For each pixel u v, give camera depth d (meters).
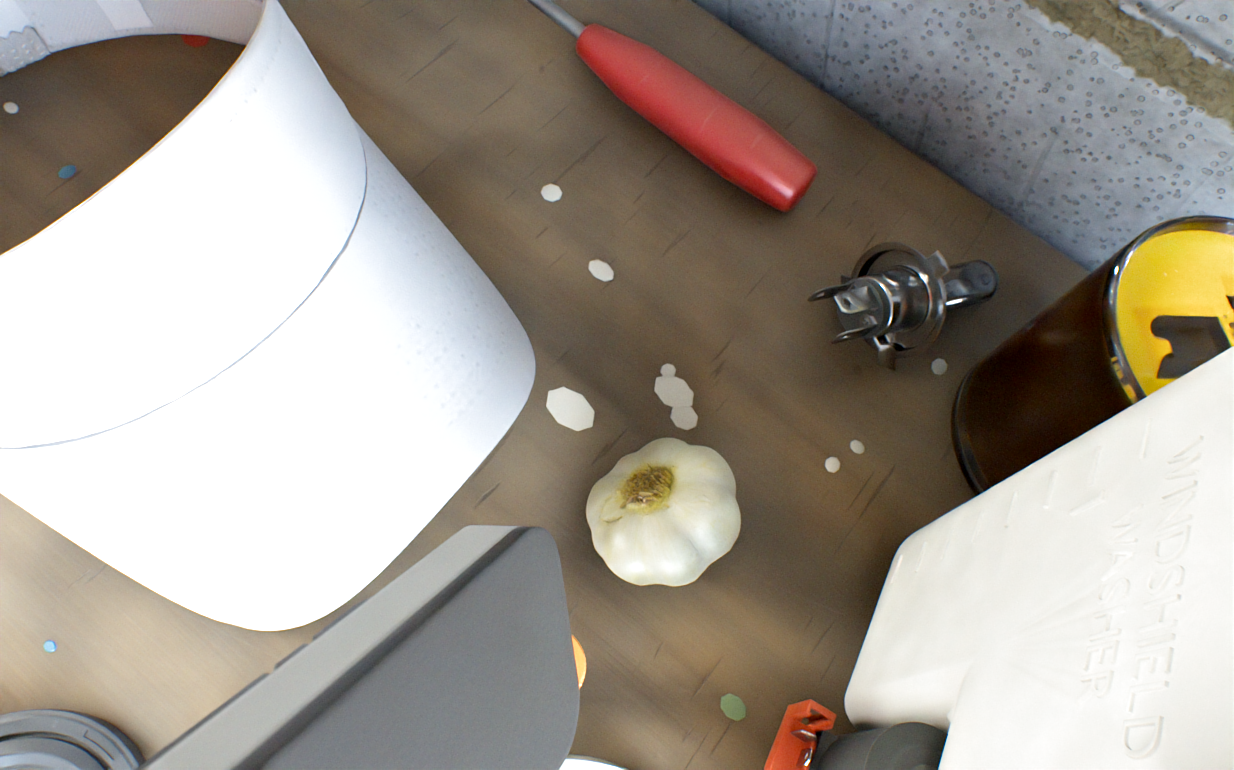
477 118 0.325
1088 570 0.155
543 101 0.332
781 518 0.276
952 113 0.332
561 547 0.263
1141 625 0.132
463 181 0.313
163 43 0.320
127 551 0.229
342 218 0.230
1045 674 0.150
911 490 0.286
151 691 0.232
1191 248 0.234
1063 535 0.170
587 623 0.255
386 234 0.246
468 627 0.058
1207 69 0.261
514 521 0.264
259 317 0.210
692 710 0.249
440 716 0.054
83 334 0.188
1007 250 0.332
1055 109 0.303
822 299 0.312
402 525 0.230
